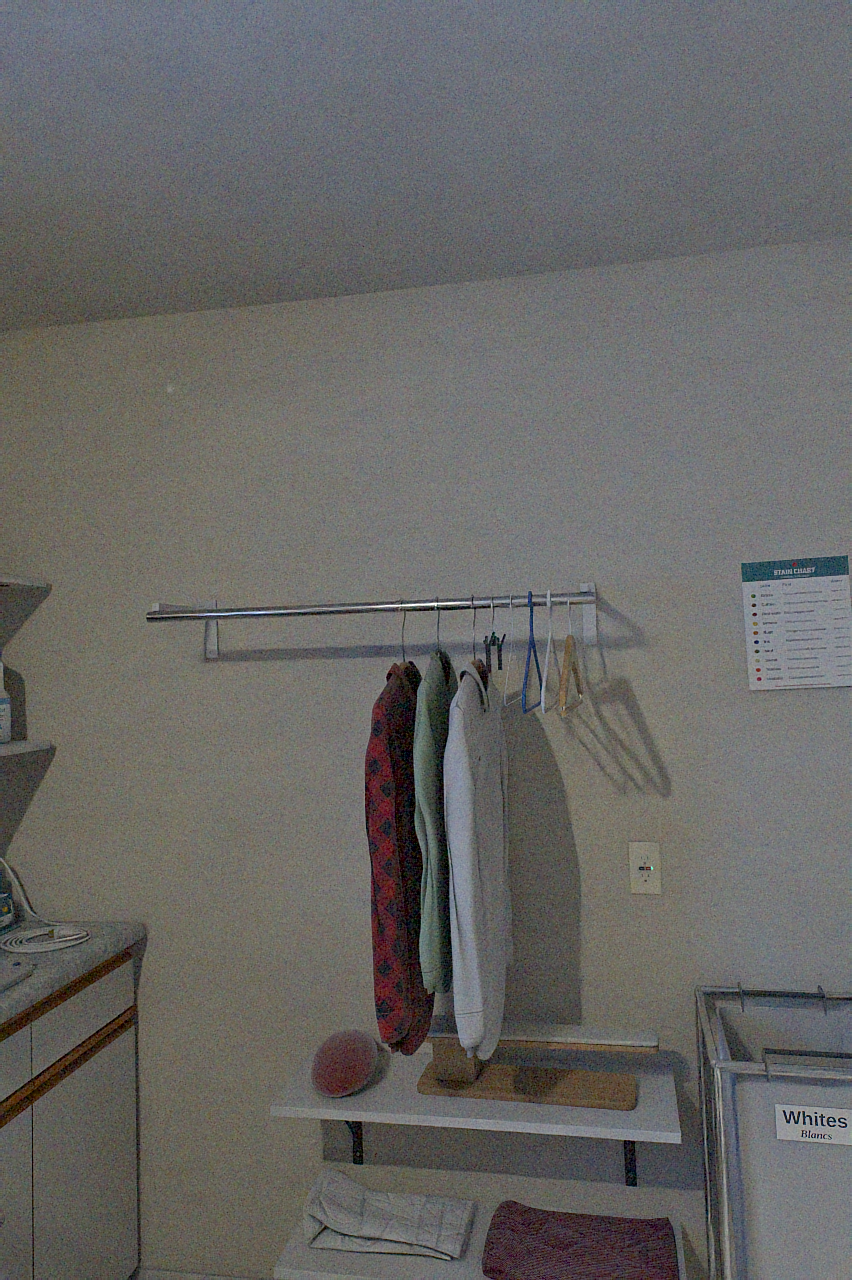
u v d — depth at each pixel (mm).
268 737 2372
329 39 1389
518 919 2245
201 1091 2396
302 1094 2092
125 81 1475
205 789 2404
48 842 2488
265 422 2383
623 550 2206
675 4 1344
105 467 2468
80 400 2483
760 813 2141
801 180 1858
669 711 2182
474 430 2278
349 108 1559
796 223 2043
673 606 2183
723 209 1963
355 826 2326
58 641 2489
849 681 2100
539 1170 2229
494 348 2271
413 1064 2223
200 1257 2391
